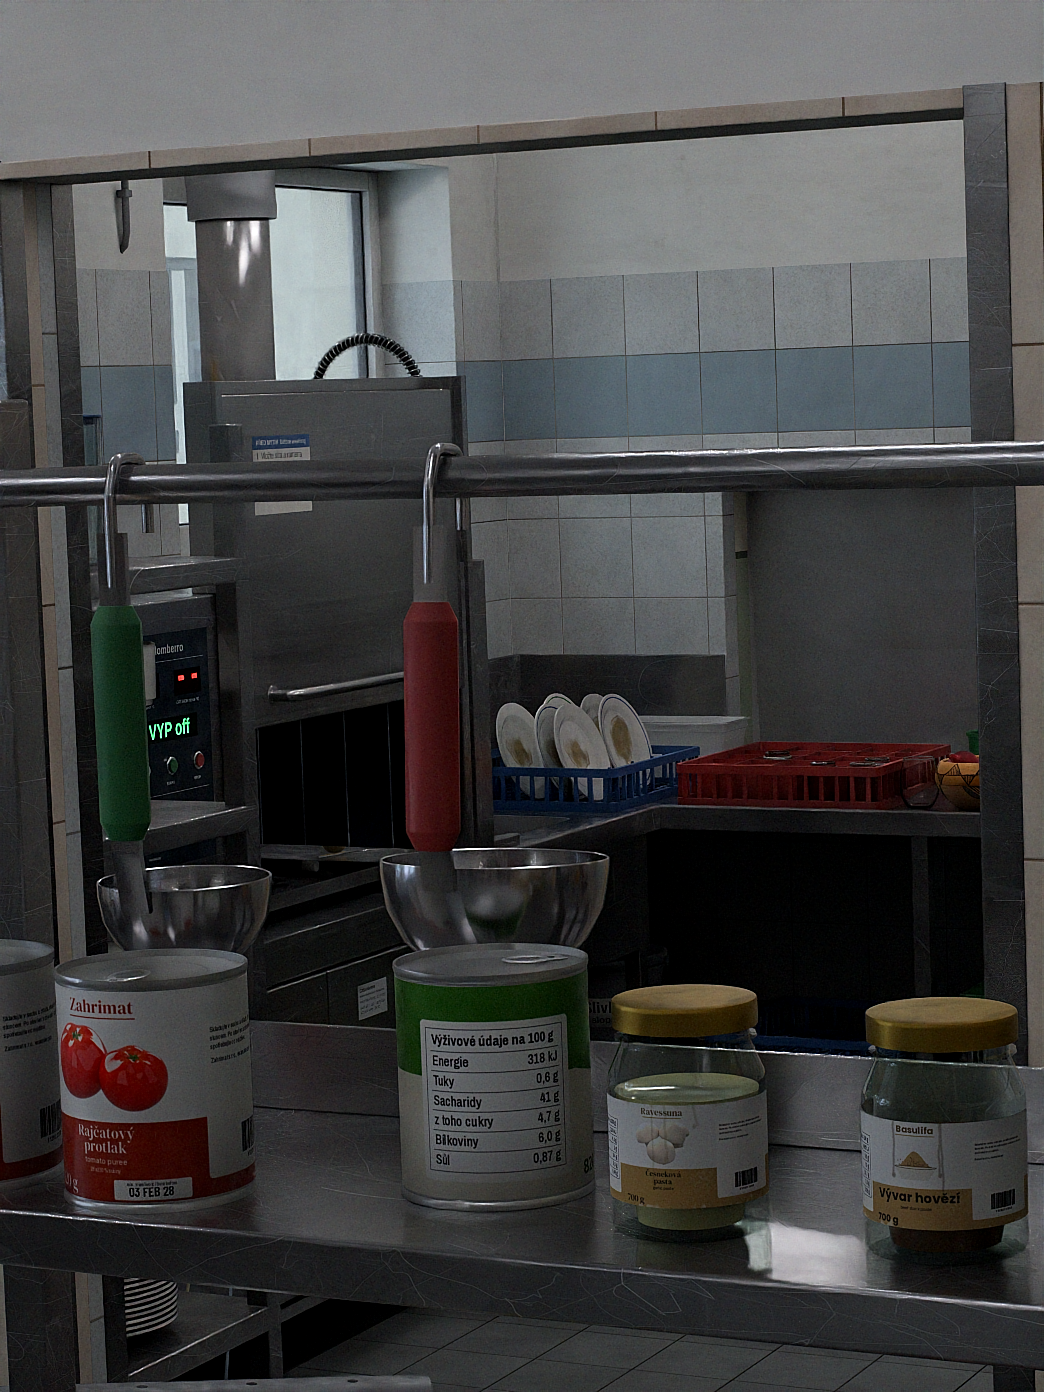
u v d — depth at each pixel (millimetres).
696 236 8358
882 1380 6199
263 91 3817
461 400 6675
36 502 1889
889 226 8128
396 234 8455
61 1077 1718
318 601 6207
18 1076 1753
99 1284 4193
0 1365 4151
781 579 8524
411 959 1732
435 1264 1599
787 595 8530
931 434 8126
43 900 1981
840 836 8332
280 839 7097
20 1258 1710
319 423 6205
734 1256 1565
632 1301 1554
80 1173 1706
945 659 8363
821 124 3601
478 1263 1589
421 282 8431
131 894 1876
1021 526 3457
